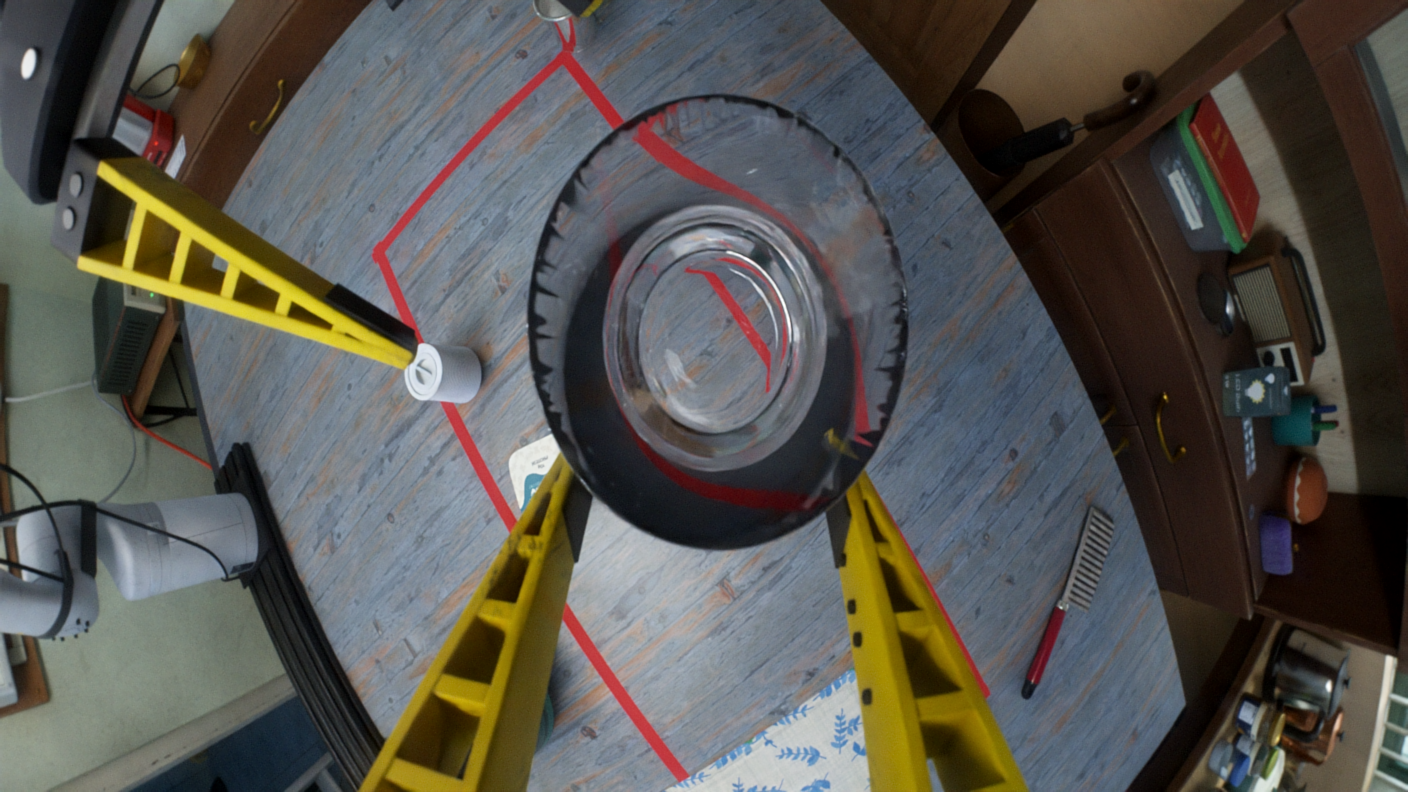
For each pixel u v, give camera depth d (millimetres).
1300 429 314
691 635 426
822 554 420
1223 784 393
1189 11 315
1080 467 397
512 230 460
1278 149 259
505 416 451
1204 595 499
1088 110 628
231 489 458
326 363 476
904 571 78
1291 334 301
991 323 414
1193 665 840
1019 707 389
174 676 539
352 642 458
